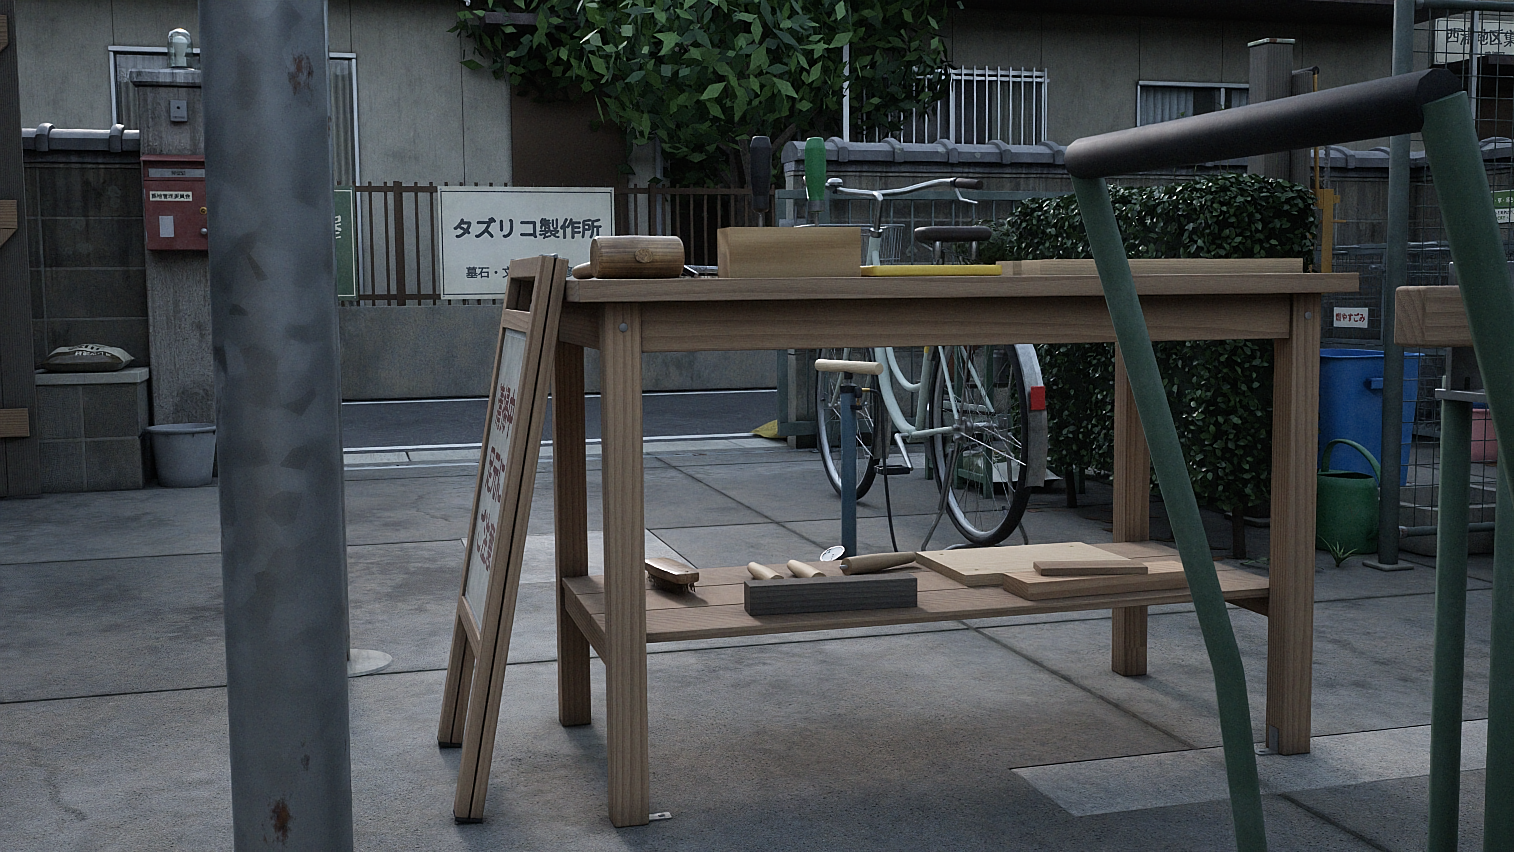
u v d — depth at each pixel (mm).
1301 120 753
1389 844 1988
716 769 2321
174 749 2448
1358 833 2029
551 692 2768
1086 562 2401
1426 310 870
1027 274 2301
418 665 2974
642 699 2068
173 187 5708
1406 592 3571
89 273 5927
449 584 3777
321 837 619
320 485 610
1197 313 2259
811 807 2149
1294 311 2296
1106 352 4372
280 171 590
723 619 2198
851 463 3713
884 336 2127
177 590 3735
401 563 4070
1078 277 2153
